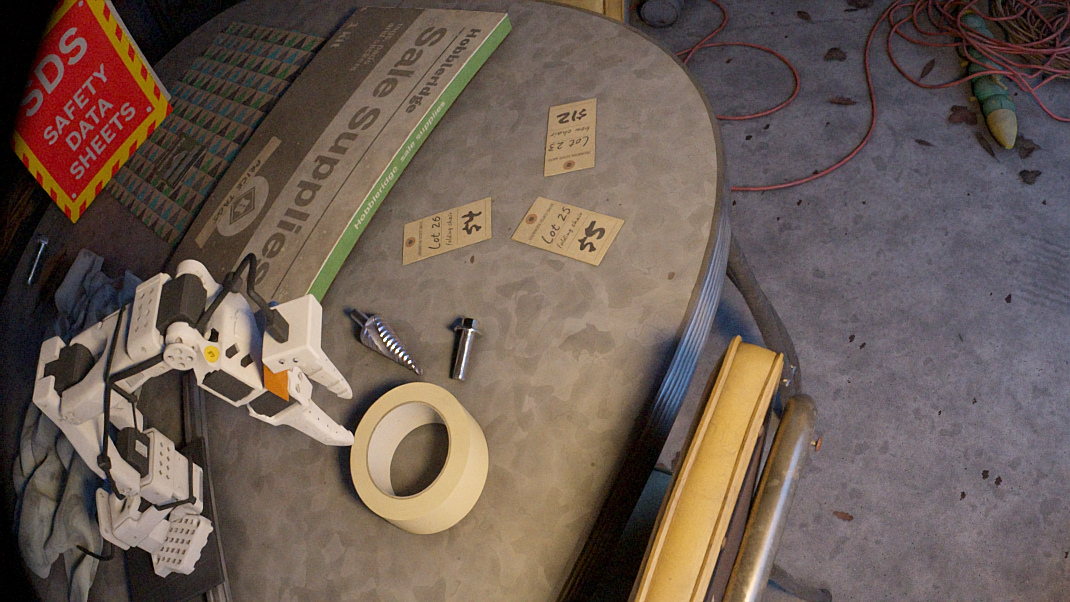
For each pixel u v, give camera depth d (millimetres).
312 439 564
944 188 1668
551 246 659
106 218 698
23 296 635
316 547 519
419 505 506
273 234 635
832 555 1292
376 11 808
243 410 573
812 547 1299
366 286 640
